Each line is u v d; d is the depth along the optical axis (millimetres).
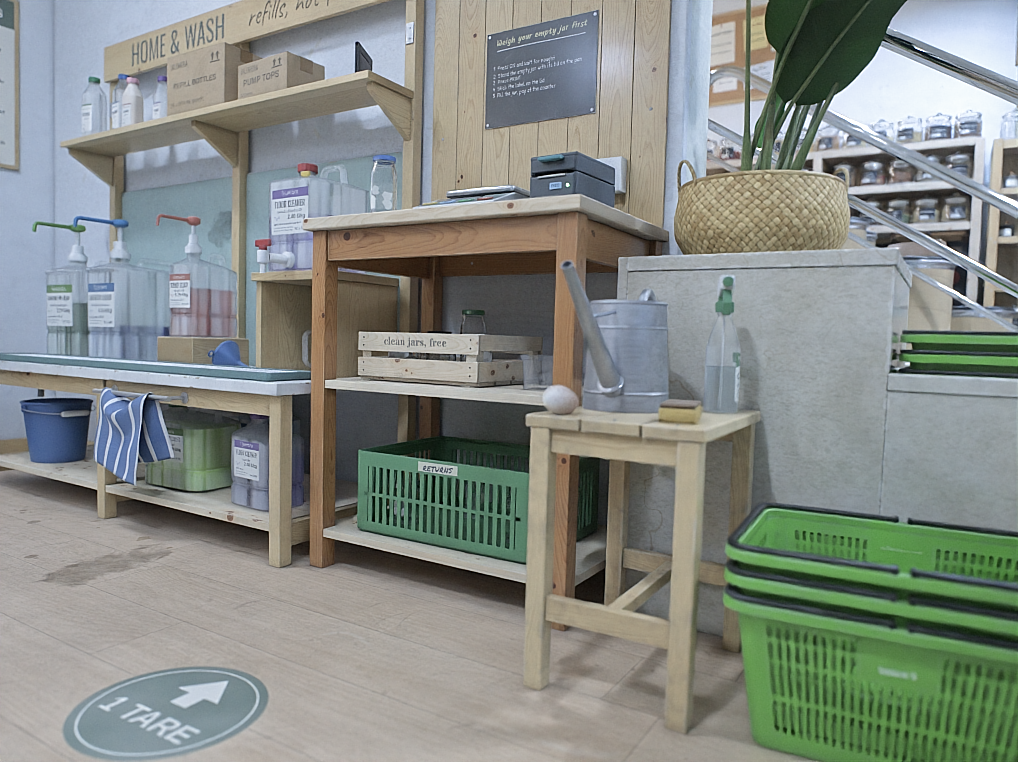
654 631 1107
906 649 934
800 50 1450
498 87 2017
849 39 1398
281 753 1002
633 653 1363
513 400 1498
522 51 1973
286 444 1795
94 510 2307
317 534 1807
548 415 1182
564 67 1909
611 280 1887
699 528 1076
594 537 1794
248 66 2254
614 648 1383
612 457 1130
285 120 2379
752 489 1407
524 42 1968
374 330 2116
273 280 2070
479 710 1137
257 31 2440
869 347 1290
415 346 1717
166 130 2529
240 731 1053
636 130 1817
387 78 2247
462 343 1646
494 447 2000
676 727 1086
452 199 1765
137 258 2932
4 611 1465
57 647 1309
